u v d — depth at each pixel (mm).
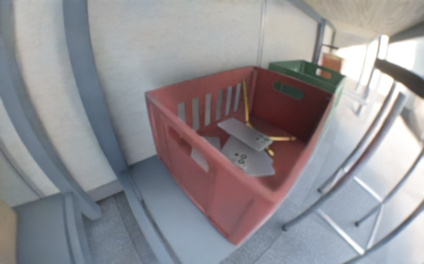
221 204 197
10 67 124
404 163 374
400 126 706
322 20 872
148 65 369
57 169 238
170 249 317
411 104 702
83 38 197
